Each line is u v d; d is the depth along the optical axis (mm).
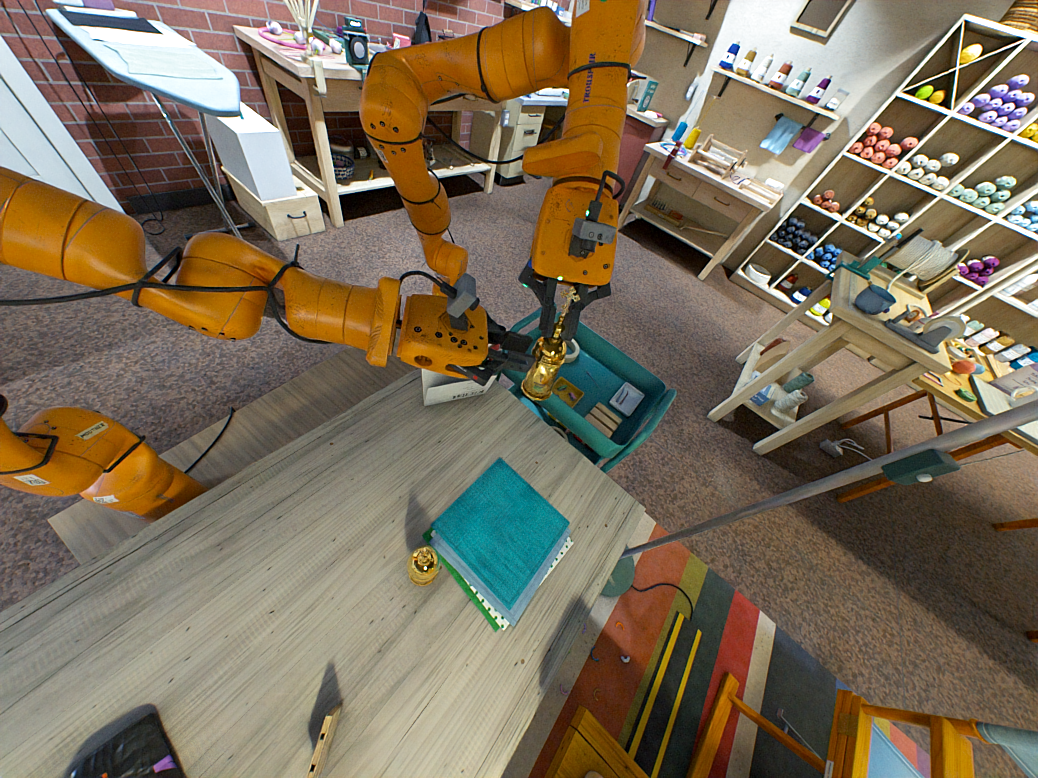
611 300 2531
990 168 2175
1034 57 1895
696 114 2994
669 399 807
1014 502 2184
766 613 1345
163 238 1831
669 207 3520
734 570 1427
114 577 438
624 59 323
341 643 451
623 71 329
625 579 1274
